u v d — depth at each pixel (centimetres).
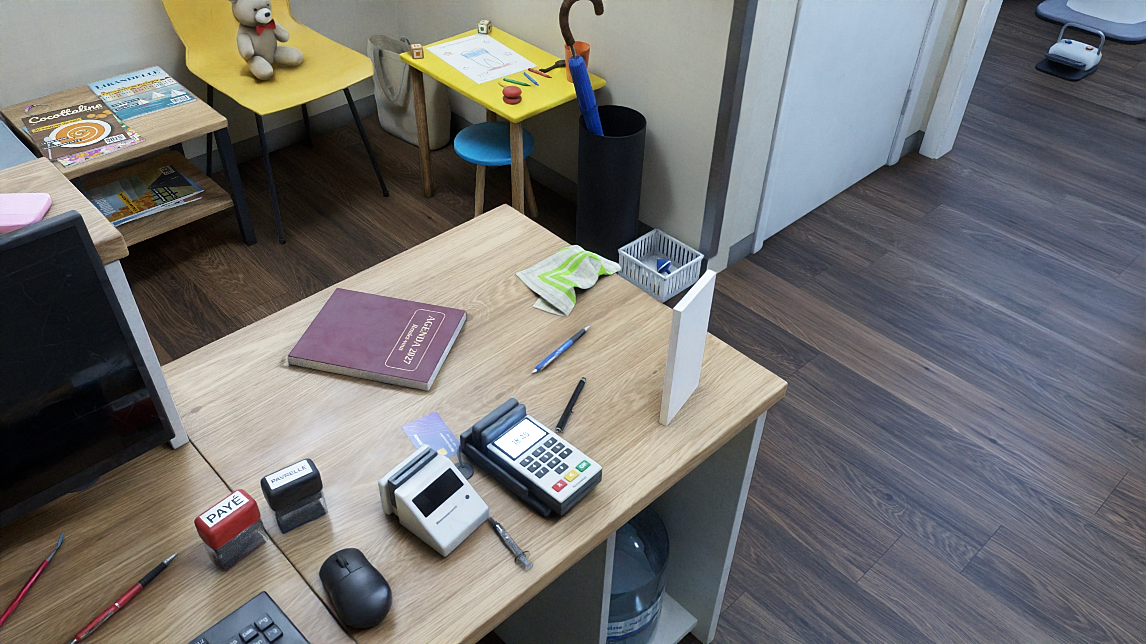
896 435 225.3
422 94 279.4
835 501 209.1
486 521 112.5
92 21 262.1
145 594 103.9
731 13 220.9
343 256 277.3
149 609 102.4
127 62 274.4
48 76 261.3
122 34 269.5
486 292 147.2
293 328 139.5
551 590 150.5
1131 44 410.4
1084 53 384.2
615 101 265.5
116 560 107.2
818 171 289.5
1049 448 223.2
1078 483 214.9
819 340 252.1
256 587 104.8
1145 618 188.0
